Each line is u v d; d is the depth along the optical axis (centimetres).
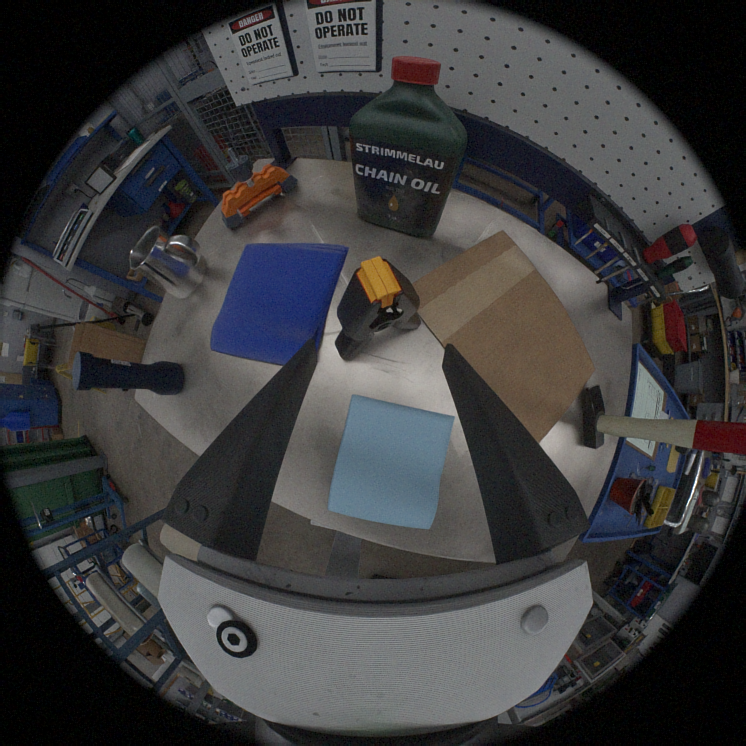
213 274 26.9
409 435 25.3
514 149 14.0
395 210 23.0
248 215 27.6
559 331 26.1
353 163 17.4
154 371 20.6
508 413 7.0
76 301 101.2
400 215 23.6
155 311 118.9
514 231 27.5
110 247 71.9
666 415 29.6
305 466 25.4
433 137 11.6
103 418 112.7
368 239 27.2
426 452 25.1
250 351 24.6
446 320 26.0
